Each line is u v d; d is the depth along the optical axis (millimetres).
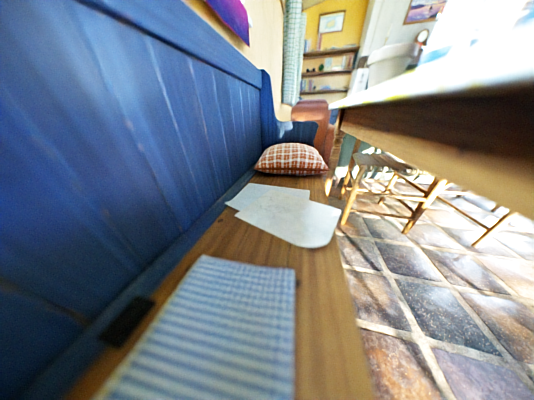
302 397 155
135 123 244
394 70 387
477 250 834
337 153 925
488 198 155
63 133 172
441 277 707
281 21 1243
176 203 346
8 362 154
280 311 207
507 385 426
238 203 496
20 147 147
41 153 159
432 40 272
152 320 217
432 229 989
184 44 301
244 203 495
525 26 149
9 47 136
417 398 411
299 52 2126
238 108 602
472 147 175
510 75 95
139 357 173
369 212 950
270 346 177
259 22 774
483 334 524
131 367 165
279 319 199
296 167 647
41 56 153
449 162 200
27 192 154
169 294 248
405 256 811
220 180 527
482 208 1183
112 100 212
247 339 187
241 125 648
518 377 439
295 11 1242
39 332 172
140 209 267
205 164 434
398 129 318
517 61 92
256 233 371
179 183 348
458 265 757
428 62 279
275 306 214
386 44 2285
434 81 151
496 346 498
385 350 495
